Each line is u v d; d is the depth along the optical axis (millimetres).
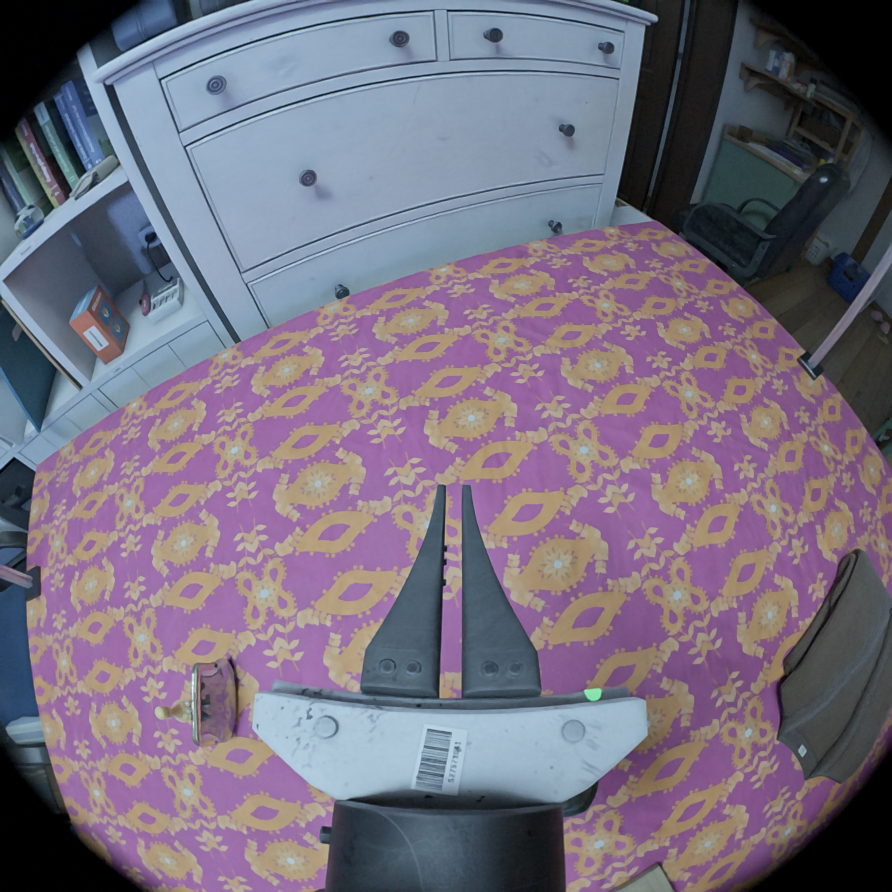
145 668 357
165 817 243
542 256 722
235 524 464
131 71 215
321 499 478
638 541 426
